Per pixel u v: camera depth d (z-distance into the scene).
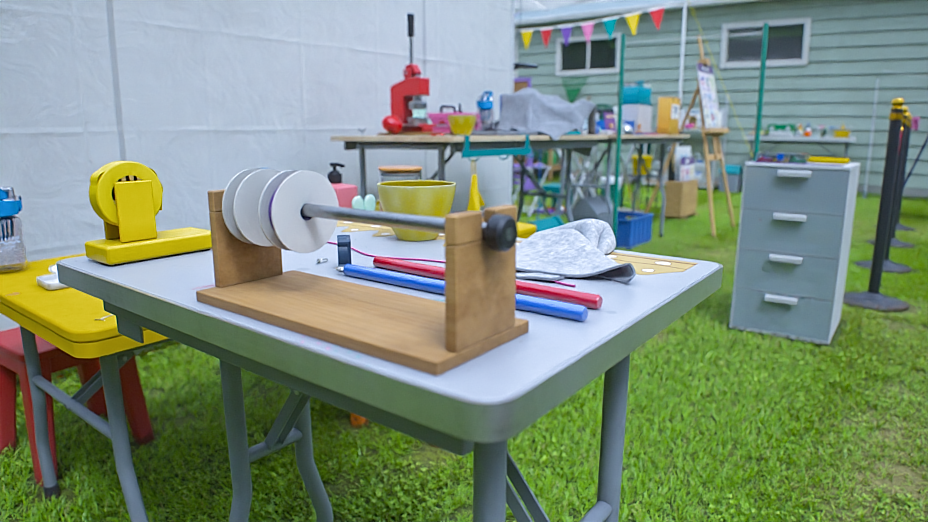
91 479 1.295
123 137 1.857
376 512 1.236
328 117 2.488
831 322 2.140
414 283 0.536
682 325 2.375
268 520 1.179
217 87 2.084
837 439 1.505
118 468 0.952
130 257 0.642
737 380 1.830
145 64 1.879
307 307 0.454
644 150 8.313
